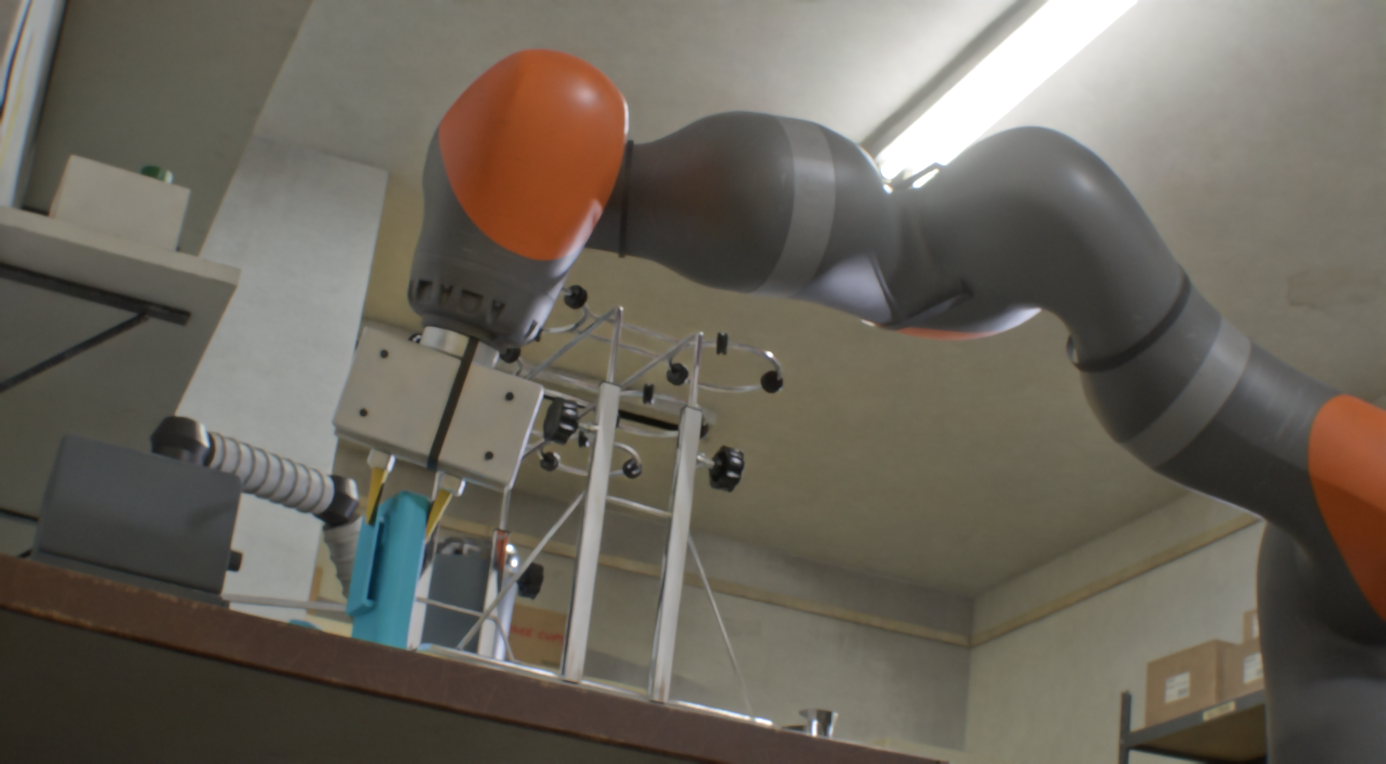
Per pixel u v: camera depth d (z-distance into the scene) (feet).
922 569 22.769
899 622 22.932
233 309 14.471
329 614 20.394
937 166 5.118
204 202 8.262
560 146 4.390
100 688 4.438
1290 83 12.765
